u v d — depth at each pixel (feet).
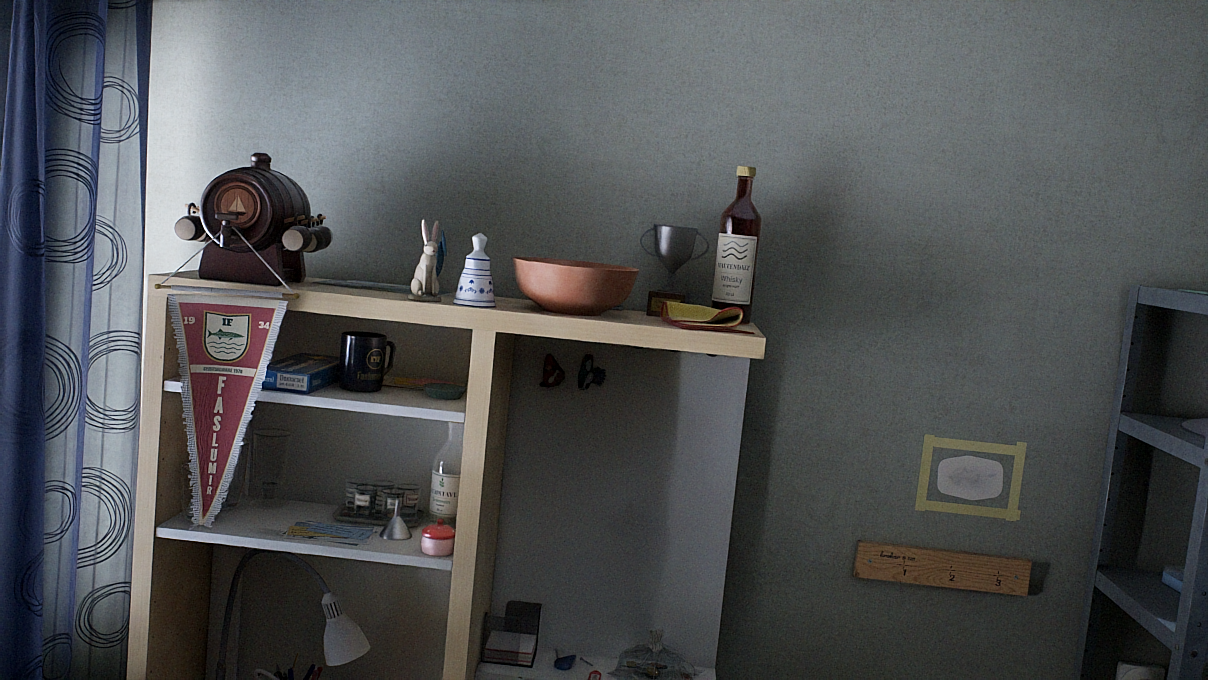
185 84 7.103
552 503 7.078
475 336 6.127
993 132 6.862
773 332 7.061
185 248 7.212
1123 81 6.789
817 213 6.970
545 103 6.992
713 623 7.102
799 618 7.242
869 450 7.105
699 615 7.101
